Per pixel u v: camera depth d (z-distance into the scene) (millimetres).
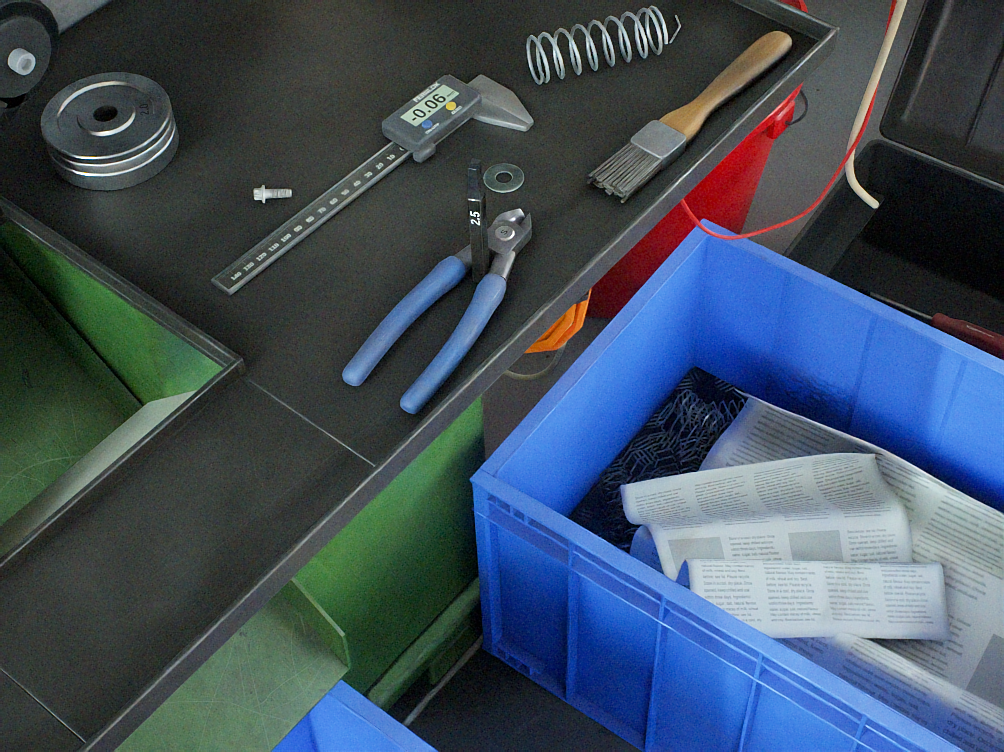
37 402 1051
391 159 946
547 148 955
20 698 726
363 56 1015
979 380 1455
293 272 894
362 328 866
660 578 1302
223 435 821
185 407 818
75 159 922
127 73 967
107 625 749
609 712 1556
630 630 1406
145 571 768
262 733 1067
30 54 839
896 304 1896
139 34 1035
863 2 2289
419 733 1565
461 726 1568
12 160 960
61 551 777
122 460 797
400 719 1575
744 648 1281
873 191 1910
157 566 770
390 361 850
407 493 1358
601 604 1407
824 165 2072
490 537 1432
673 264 1530
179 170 951
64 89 959
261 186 940
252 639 1079
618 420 1589
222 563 770
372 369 841
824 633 1392
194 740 1046
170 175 948
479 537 1439
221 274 889
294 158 955
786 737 1358
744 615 1378
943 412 1516
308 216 917
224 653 1068
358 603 1390
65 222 925
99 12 1051
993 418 1478
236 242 911
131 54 1022
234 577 765
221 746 1053
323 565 1297
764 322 1593
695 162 924
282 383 842
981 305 1903
